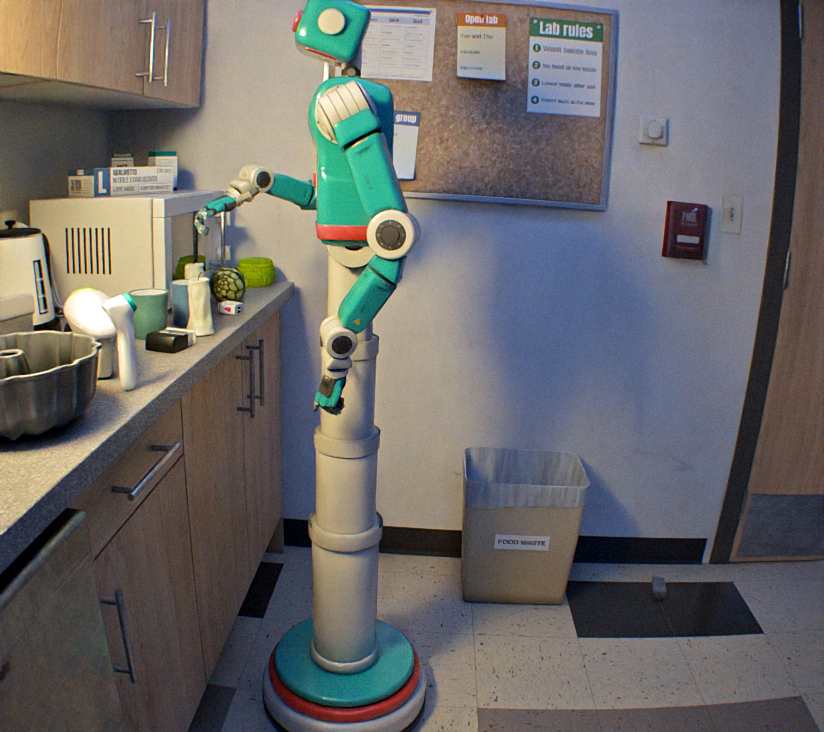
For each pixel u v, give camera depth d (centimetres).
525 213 201.2
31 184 159.2
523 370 214.7
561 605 207.3
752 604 205.4
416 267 207.2
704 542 228.7
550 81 188.7
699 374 212.4
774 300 203.1
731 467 220.2
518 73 188.7
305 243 206.6
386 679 152.0
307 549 233.2
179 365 119.0
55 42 108.7
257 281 193.4
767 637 187.9
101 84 129.9
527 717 160.2
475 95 191.1
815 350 207.0
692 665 177.8
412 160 197.1
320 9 113.0
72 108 174.2
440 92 191.3
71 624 76.2
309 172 200.6
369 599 150.6
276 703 150.0
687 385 213.6
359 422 138.5
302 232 205.7
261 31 189.1
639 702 164.4
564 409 217.6
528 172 196.6
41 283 130.2
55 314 136.7
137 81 147.1
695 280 204.1
